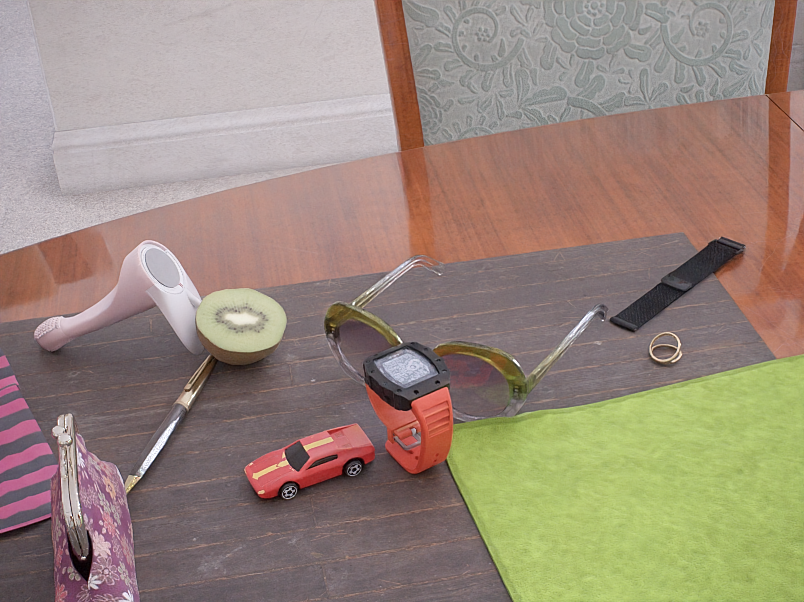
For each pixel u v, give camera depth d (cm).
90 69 250.3
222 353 77.8
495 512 67.5
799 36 273.8
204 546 66.7
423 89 118.1
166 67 252.8
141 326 85.0
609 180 99.6
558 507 67.6
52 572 65.7
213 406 77.1
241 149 263.8
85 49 247.8
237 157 264.7
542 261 89.5
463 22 115.2
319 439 70.8
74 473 58.9
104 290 89.4
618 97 118.7
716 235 91.5
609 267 88.4
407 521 67.6
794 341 79.9
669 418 73.5
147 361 81.5
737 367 77.7
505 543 65.5
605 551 64.6
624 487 68.6
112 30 246.6
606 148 104.4
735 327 81.4
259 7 249.2
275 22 251.5
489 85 117.2
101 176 261.8
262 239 94.4
